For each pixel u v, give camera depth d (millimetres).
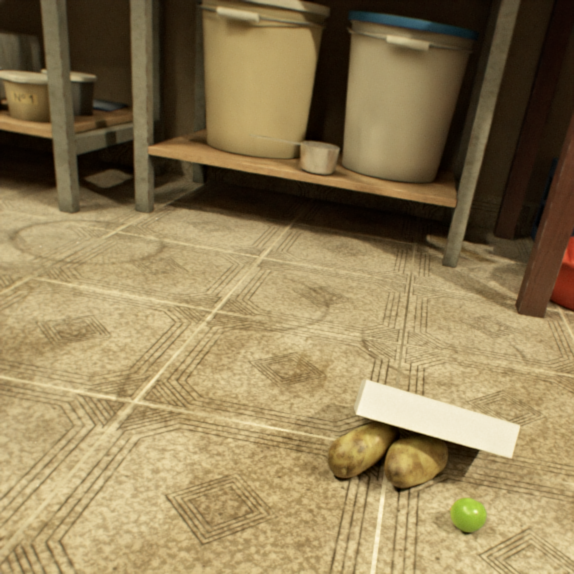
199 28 1695
